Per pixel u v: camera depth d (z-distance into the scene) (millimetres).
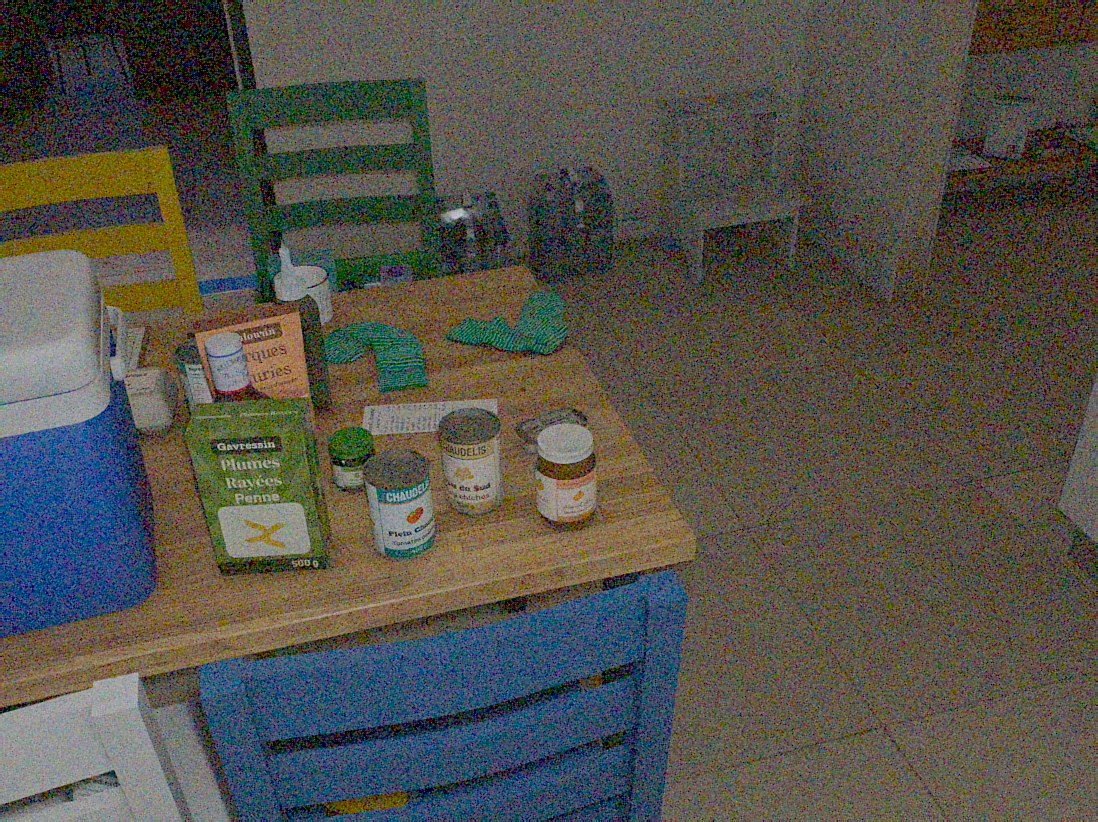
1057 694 2037
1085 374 2989
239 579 1249
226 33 5298
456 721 1441
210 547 1299
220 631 1178
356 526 1325
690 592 2298
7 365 1020
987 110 3957
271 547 1237
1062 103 4032
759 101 3501
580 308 3399
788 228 3547
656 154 3684
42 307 1095
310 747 1411
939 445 2725
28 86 5184
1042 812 1823
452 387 1592
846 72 3404
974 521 2470
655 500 1352
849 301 3390
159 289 2020
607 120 3571
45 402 1048
